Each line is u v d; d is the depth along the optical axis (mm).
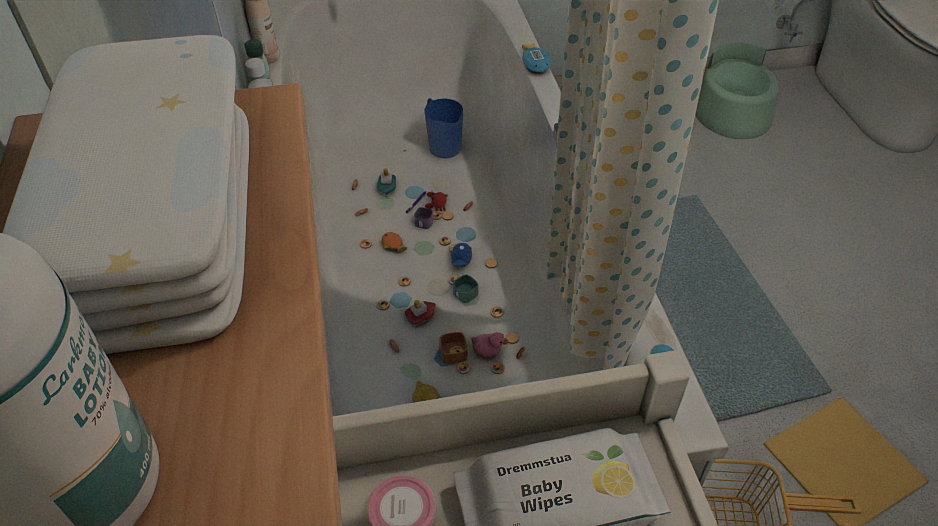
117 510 310
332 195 2268
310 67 2321
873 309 2141
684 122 999
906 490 1773
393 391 1820
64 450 272
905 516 1740
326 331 1829
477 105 2437
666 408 905
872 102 2581
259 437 355
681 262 2255
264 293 414
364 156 2396
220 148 410
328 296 1954
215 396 371
